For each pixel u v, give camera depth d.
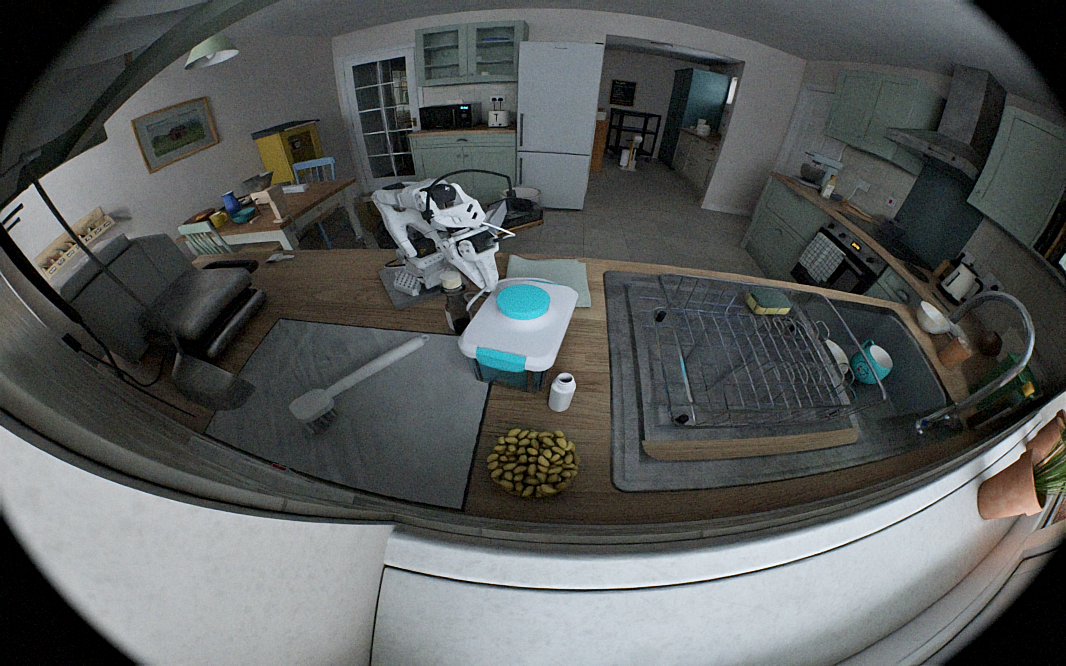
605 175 3.890
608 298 0.590
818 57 1.186
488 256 0.381
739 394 0.441
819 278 1.459
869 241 1.081
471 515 0.303
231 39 0.679
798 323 0.538
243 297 0.495
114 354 0.389
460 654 0.079
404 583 0.117
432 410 0.408
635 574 0.128
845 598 0.074
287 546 0.064
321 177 2.567
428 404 0.414
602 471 0.352
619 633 0.094
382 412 0.399
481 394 0.432
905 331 0.562
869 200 1.430
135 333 0.379
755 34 1.229
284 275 0.635
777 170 2.524
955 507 0.091
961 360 0.404
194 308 0.380
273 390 0.404
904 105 0.638
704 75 2.919
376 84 2.171
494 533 0.168
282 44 1.138
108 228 0.672
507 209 0.382
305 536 0.075
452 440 0.376
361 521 0.128
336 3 0.784
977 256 0.644
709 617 0.095
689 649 0.076
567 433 0.392
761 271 2.280
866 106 0.927
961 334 0.538
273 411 0.376
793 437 0.372
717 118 3.494
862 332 0.679
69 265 0.455
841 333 0.692
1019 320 0.392
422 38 1.585
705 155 3.106
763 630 0.076
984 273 0.611
